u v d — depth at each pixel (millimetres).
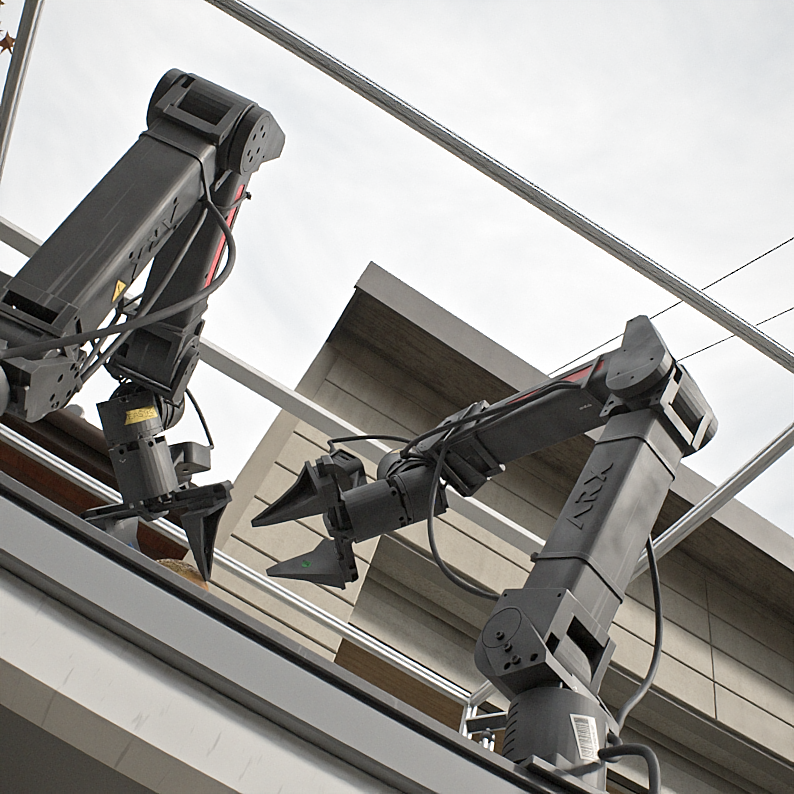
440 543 2338
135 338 763
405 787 363
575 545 555
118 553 383
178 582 388
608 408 665
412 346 2787
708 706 2405
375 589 2326
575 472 2867
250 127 611
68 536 376
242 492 2107
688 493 2707
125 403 771
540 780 407
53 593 349
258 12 973
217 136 592
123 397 766
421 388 2837
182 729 337
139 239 541
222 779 330
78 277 509
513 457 820
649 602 2620
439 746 381
